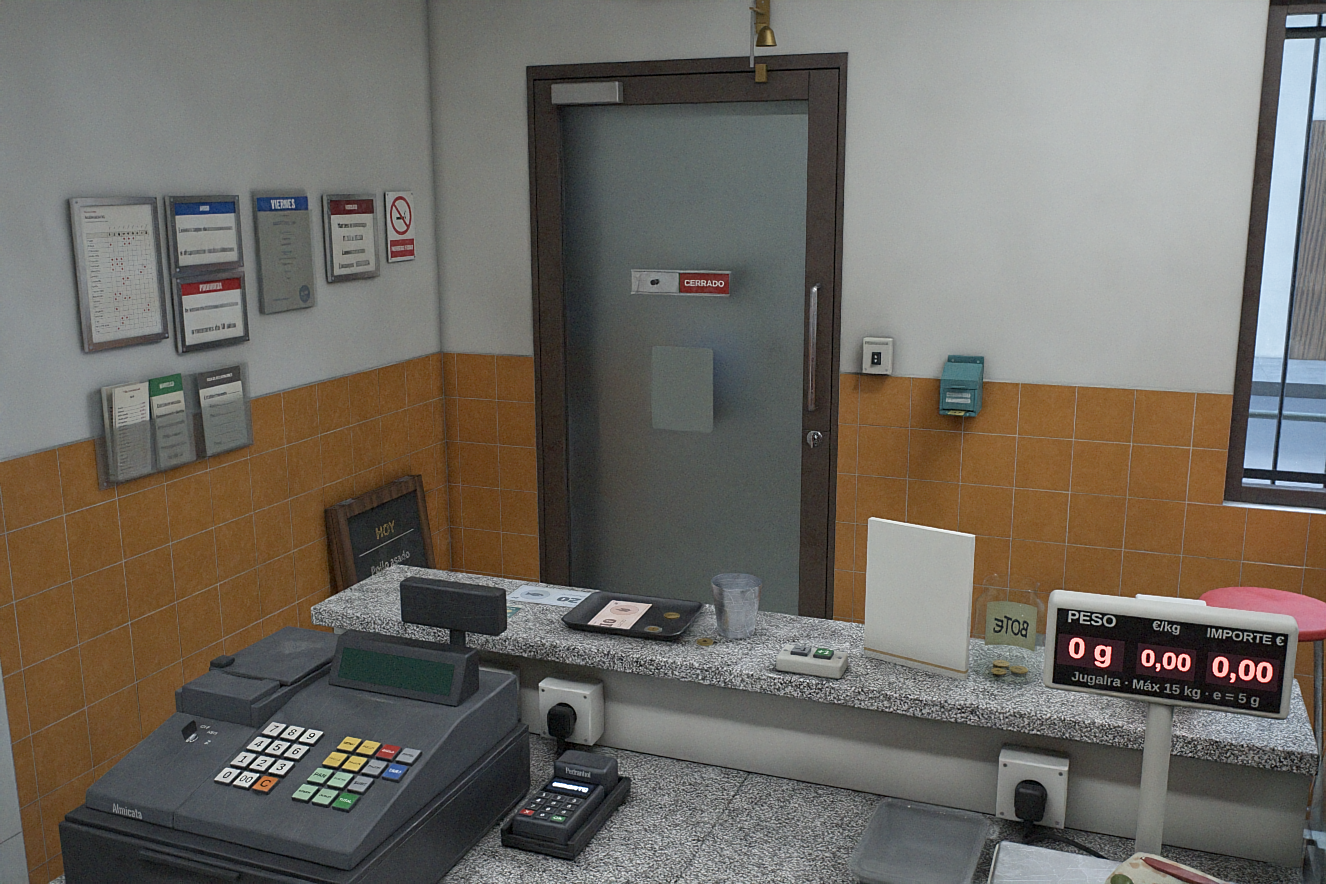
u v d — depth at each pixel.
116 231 2.700
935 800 1.651
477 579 2.053
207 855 1.352
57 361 2.595
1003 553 3.474
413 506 3.847
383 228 3.680
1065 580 3.424
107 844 1.392
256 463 3.208
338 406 3.523
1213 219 3.112
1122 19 3.098
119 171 2.715
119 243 2.711
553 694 1.784
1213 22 3.024
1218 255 3.124
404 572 2.091
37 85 2.496
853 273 3.481
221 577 3.112
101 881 1.408
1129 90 3.124
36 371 2.547
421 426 3.946
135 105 2.743
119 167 2.714
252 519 3.209
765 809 1.642
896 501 3.560
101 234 2.661
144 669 2.885
